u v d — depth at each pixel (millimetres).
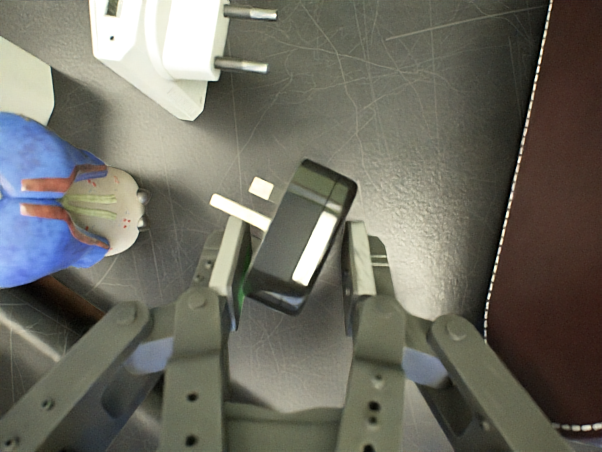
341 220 122
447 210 172
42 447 76
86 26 186
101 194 154
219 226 180
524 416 82
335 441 78
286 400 179
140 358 104
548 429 79
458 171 171
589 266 106
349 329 122
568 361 106
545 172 141
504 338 144
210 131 180
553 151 138
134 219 176
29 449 74
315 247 121
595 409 92
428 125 172
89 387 85
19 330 191
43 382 86
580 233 114
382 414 77
